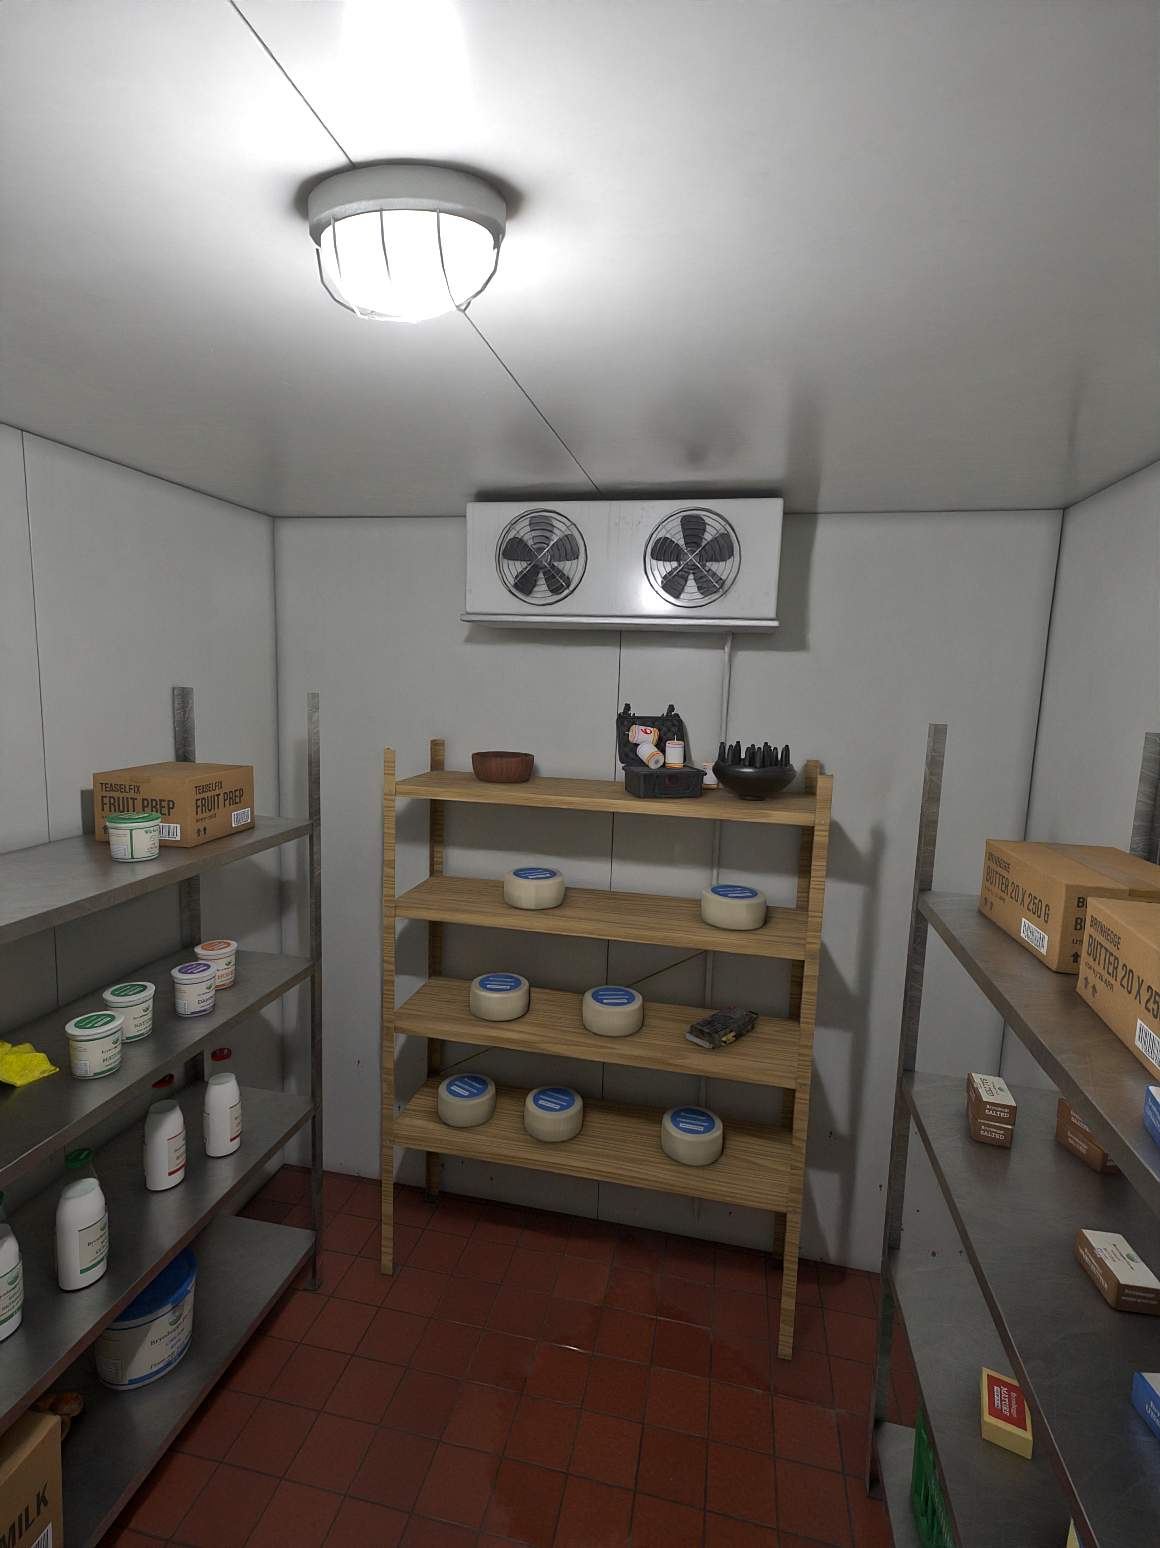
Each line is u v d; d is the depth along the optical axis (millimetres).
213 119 686
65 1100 1442
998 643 2108
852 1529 1693
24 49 622
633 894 2363
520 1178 2620
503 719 2431
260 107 668
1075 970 1161
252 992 1925
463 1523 1674
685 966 2406
